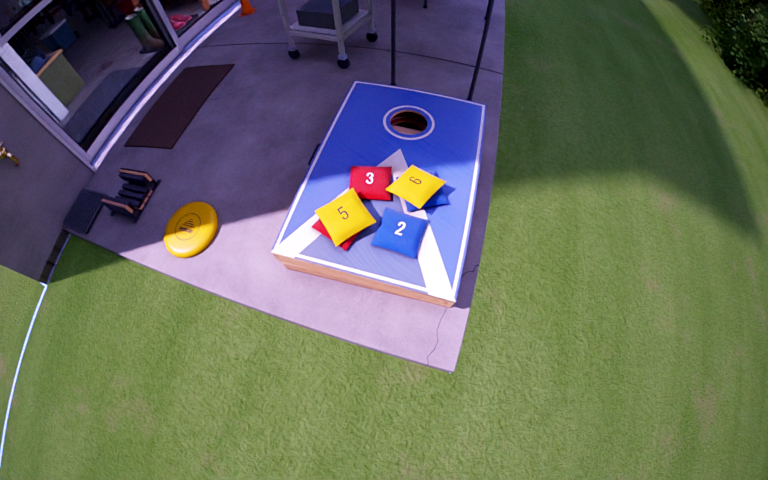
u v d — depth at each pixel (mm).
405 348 1030
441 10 1776
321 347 1125
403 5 1825
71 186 1368
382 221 1003
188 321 1199
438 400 1028
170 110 1582
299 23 1414
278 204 1263
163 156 1450
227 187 1322
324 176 1107
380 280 958
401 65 1532
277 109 1473
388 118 1186
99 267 1338
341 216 973
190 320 1200
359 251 996
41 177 1155
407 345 1033
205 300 1224
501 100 1488
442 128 1149
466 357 1069
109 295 1277
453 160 1091
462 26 1679
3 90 758
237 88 1583
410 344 1033
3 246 1022
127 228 1311
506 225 1229
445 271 950
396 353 1027
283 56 1659
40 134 1060
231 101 1543
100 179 1467
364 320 1074
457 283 934
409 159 1105
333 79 1524
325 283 1130
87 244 1401
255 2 2070
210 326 1185
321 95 1482
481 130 1136
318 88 1505
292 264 1086
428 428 998
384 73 1513
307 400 1064
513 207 1255
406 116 1283
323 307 1101
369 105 1222
